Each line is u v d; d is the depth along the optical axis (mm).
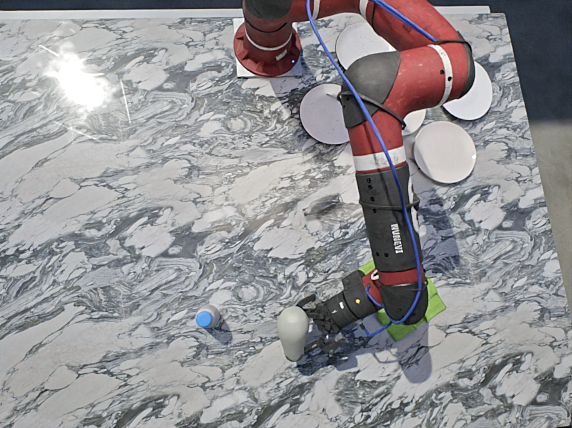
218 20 1217
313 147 1165
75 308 1014
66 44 1152
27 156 1078
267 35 1039
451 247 1147
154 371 1003
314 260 1099
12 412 954
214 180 1116
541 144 2245
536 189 1211
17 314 998
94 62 1150
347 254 1112
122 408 979
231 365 1024
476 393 1072
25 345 985
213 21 1214
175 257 1064
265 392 1019
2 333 986
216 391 1008
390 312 732
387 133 627
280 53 1142
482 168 1207
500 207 1187
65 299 1016
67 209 1060
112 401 980
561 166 2230
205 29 1206
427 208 1163
